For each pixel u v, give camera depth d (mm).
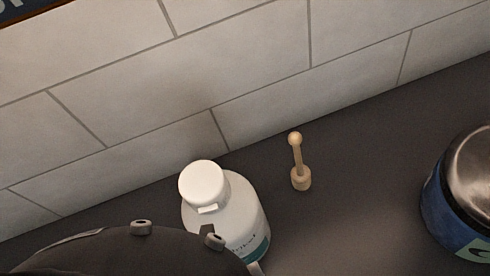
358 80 438
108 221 466
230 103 395
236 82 370
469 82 468
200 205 288
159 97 352
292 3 312
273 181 455
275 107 428
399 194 426
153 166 446
